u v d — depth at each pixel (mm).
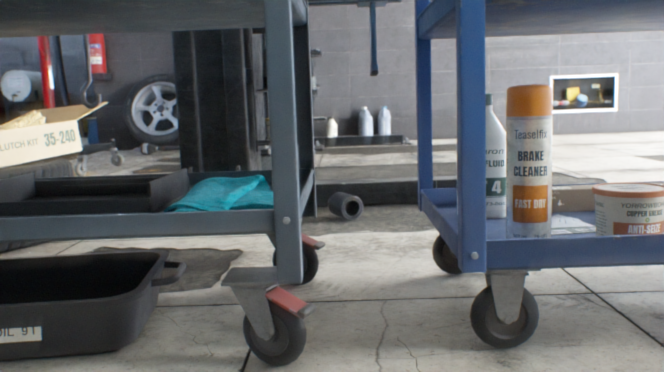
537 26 1109
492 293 892
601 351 890
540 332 970
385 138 5008
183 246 1656
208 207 889
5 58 8457
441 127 5468
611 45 5355
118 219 819
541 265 845
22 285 1187
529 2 814
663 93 5402
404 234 1703
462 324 1016
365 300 1158
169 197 1049
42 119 1936
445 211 1282
